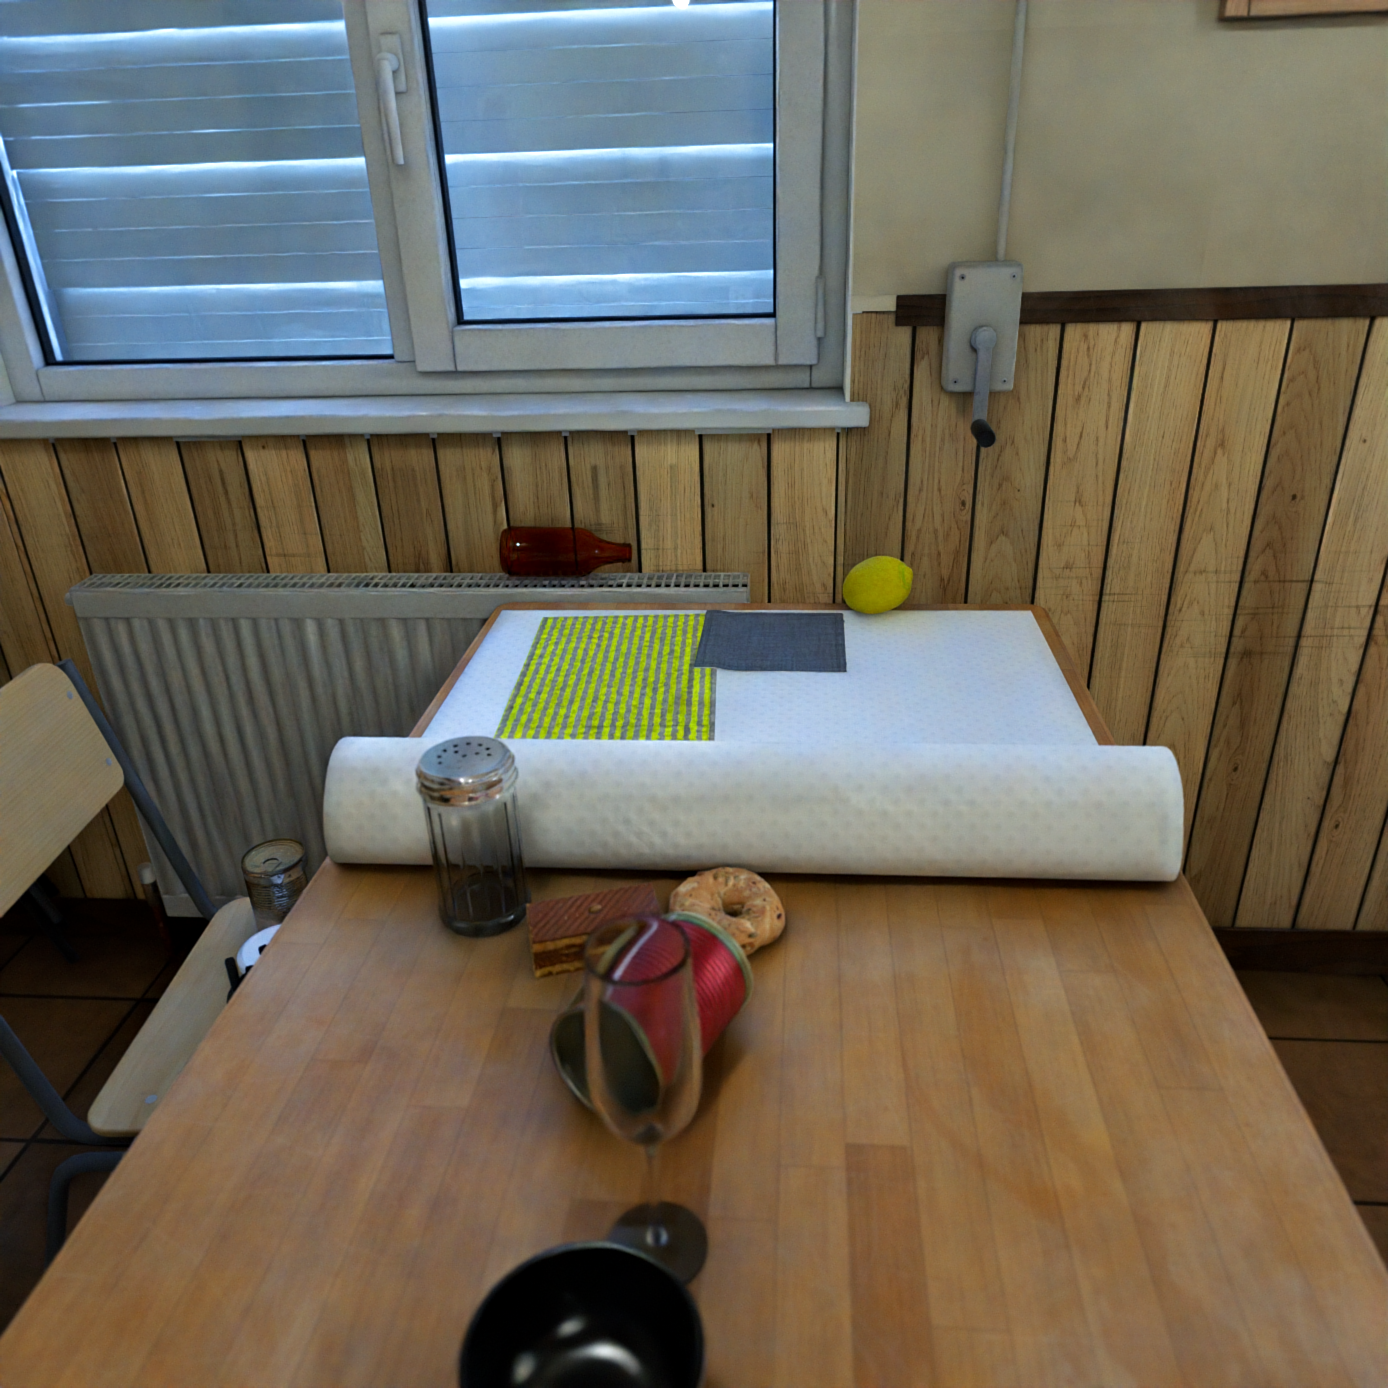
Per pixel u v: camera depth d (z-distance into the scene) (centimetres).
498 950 86.6
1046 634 138.3
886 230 142.9
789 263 152.5
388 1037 78.4
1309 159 135.4
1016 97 133.6
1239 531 156.5
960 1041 76.2
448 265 159.0
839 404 151.7
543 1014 80.0
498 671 133.6
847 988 81.4
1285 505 154.3
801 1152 68.2
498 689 129.1
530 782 93.2
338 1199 66.3
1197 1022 77.1
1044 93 134.6
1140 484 154.7
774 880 93.7
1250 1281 59.6
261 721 172.4
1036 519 158.1
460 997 81.9
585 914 84.8
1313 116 133.3
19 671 183.7
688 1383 53.1
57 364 172.6
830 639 138.4
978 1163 67.1
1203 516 155.9
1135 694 168.9
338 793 94.3
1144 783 88.9
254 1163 68.9
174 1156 69.5
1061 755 91.1
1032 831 89.1
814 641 138.0
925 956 84.3
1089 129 135.9
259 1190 67.0
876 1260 61.5
